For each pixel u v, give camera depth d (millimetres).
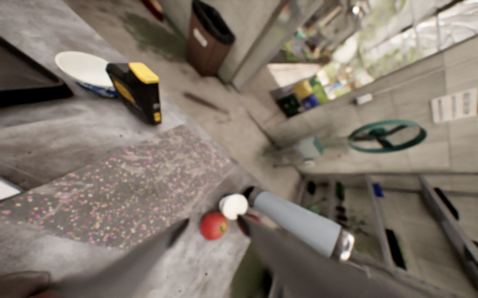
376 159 1403
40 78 176
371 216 1444
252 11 966
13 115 157
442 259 955
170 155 259
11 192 138
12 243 136
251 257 1208
